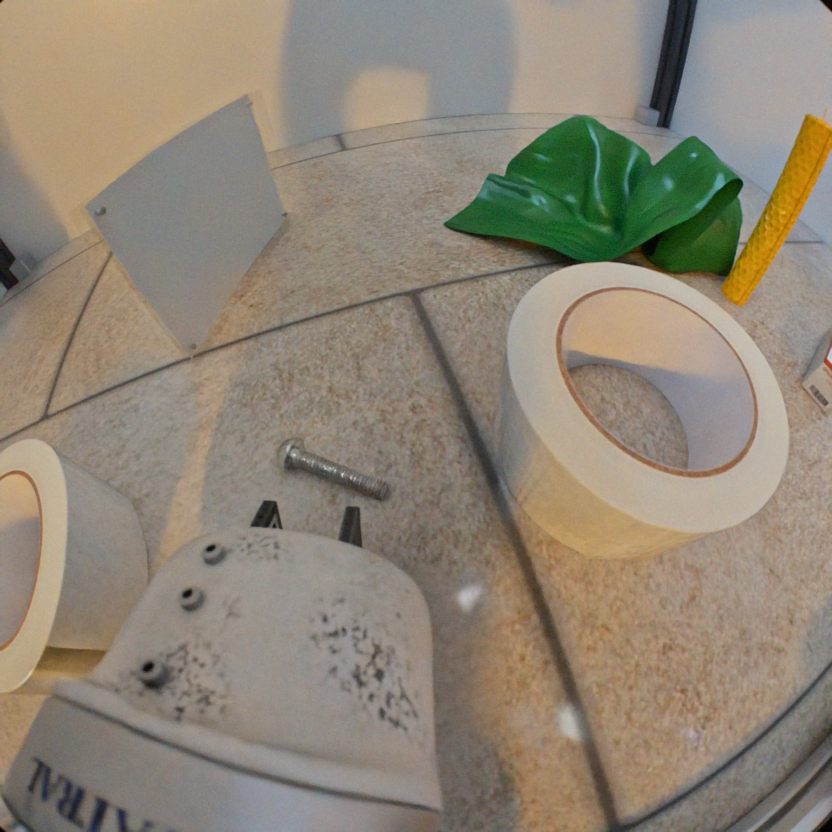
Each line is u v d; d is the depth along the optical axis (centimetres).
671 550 10.1
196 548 7.4
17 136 20.0
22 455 11.0
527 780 8.4
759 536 11.6
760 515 12.0
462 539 13.2
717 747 7.5
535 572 12.3
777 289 19.6
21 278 32.3
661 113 38.1
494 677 10.6
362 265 22.0
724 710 8.3
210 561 6.7
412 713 5.3
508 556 12.8
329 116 35.6
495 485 14.2
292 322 19.8
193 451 16.0
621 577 11.8
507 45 31.2
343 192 28.0
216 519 14.2
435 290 20.2
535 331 11.8
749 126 27.1
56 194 28.8
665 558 11.9
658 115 38.5
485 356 17.5
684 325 12.7
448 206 25.3
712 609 10.5
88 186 30.4
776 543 11.2
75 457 16.4
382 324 19.1
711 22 21.6
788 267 21.2
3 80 13.6
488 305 19.3
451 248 22.3
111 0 14.1
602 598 11.5
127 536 12.6
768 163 27.4
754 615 9.9
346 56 29.7
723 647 9.6
